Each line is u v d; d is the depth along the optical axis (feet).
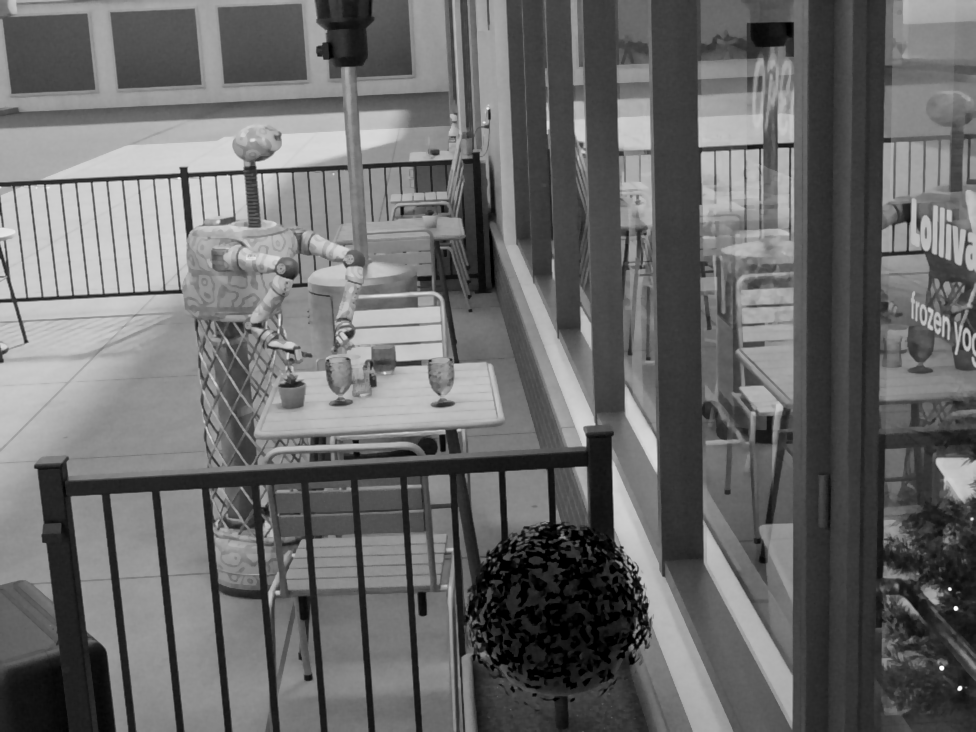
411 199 30.137
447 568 16.112
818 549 6.903
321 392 14.470
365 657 10.151
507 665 8.445
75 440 22.029
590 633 8.228
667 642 10.432
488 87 32.840
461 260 30.225
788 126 8.464
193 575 16.257
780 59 8.565
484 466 9.830
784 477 18.717
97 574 16.424
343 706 12.929
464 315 30.181
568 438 15.421
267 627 10.064
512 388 23.944
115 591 9.950
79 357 27.859
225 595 15.630
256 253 14.413
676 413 11.333
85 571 16.535
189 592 15.762
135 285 35.799
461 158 29.881
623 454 14.484
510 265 26.667
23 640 10.579
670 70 10.725
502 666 8.521
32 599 11.365
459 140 29.797
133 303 33.346
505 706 9.118
